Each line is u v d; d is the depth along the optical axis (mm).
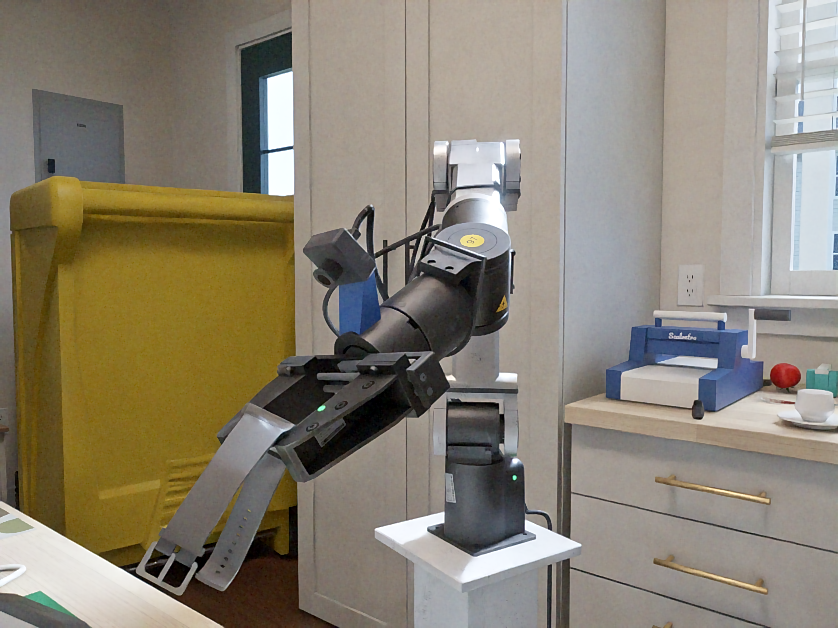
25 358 2282
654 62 1836
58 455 2021
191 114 3379
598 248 1622
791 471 1206
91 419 2031
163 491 2146
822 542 1180
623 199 1719
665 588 1361
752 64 1739
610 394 1506
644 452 1375
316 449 396
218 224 2233
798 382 1586
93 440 2039
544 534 782
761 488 1239
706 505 1302
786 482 1212
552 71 1475
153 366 2133
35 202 1971
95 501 2034
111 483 2079
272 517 2435
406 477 1803
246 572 2389
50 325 2038
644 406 1434
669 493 1347
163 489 2147
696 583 1321
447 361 1705
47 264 1950
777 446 1191
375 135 1824
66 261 1935
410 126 1735
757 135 1753
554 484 1519
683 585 1338
